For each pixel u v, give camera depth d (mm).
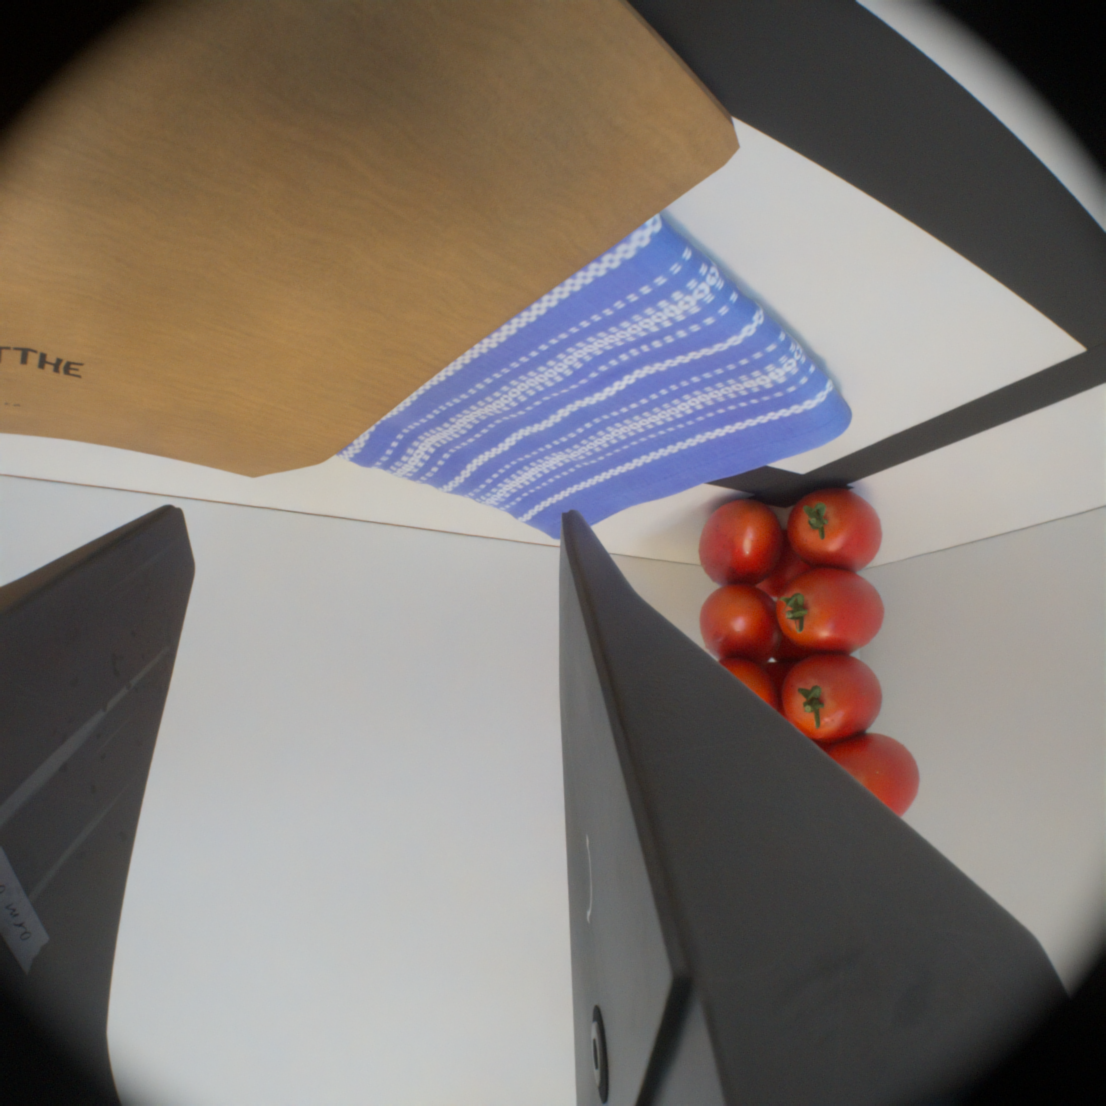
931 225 142
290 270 140
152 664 84
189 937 299
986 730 394
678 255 146
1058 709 351
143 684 82
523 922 375
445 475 271
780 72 106
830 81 107
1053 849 337
